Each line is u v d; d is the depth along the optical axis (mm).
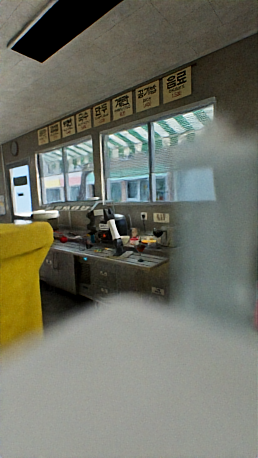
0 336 989
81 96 3002
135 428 113
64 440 109
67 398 132
